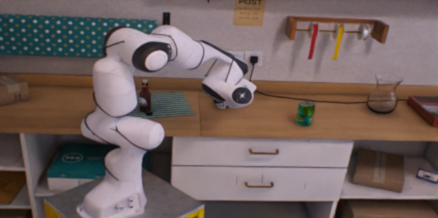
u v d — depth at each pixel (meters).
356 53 2.269
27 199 2.109
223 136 1.897
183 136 1.912
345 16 2.171
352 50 2.260
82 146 2.253
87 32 1.954
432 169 2.448
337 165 2.043
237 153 1.973
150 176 1.778
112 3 2.064
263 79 2.304
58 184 2.047
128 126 1.419
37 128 1.817
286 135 1.916
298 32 2.194
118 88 1.303
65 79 2.207
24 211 2.156
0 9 2.043
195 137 1.919
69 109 1.988
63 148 2.224
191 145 1.937
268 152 1.982
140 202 1.565
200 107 2.093
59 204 1.580
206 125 1.922
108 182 1.528
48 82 2.208
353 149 2.526
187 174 2.010
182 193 1.685
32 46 1.965
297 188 2.092
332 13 2.159
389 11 2.174
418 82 2.375
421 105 2.147
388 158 2.401
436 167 2.442
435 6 2.178
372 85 2.340
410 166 2.464
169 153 2.438
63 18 1.946
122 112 1.361
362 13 2.169
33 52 1.978
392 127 2.016
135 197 1.547
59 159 2.127
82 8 2.066
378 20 2.169
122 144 1.435
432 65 2.332
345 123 2.026
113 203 1.504
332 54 2.263
